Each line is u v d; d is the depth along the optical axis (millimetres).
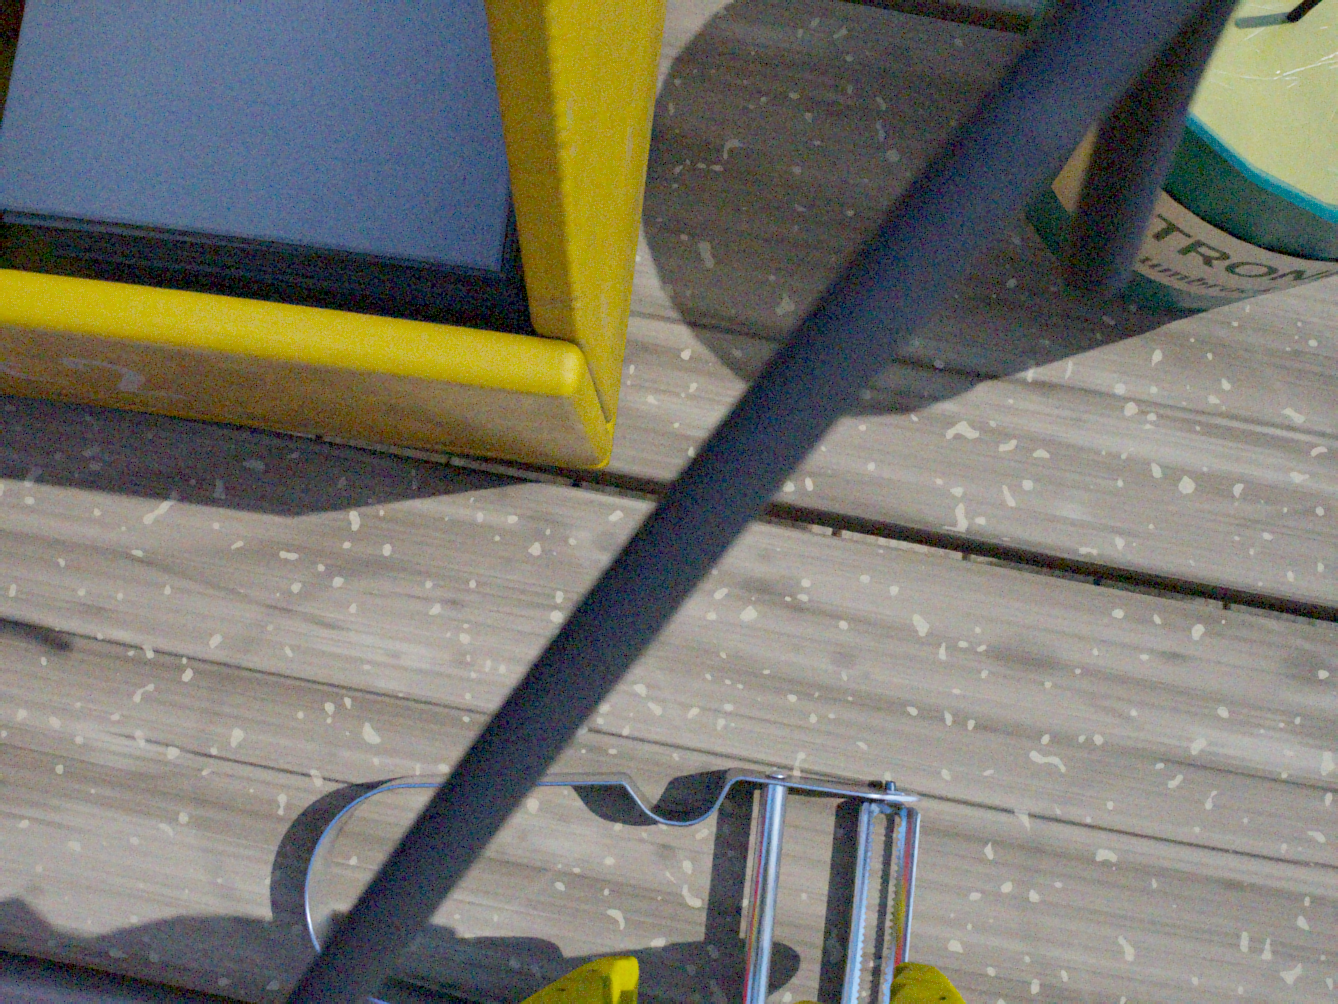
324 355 148
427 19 179
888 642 218
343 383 160
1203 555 221
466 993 210
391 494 221
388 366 148
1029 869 213
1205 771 216
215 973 210
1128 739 216
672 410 223
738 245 228
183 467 221
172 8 179
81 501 220
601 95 136
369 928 52
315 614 218
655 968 210
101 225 177
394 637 218
